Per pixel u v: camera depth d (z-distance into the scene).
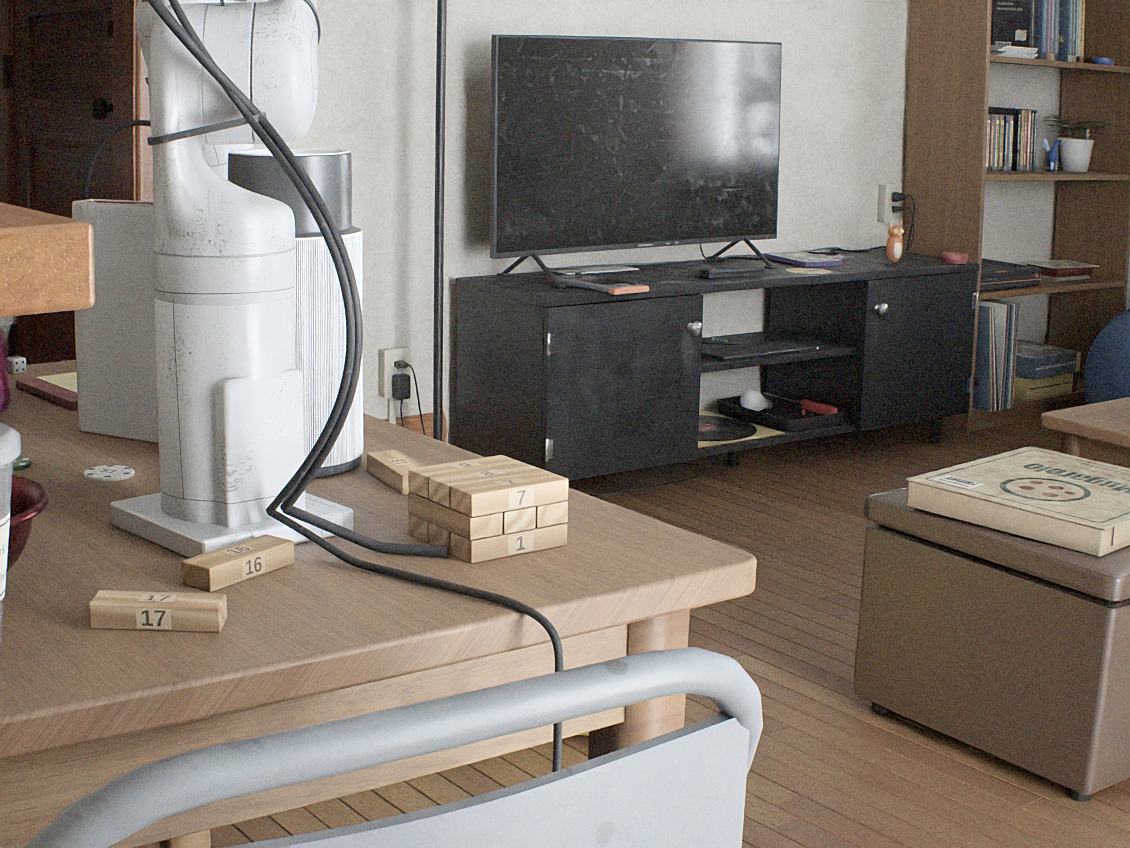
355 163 3.815
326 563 1.037
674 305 3.916
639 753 0.765
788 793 2.423
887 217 4.855
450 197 3.987
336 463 1.246
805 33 4.568
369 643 0.901
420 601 0.970
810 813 2.355
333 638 0.905
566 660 1.037
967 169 4.672
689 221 4.177
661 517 3.890
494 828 0.714
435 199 3.704
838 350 4.320
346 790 0.957
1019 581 2.408
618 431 3.889
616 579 1.018
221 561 0.986
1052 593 2.356
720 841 0.818
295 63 1.003
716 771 0.805
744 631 3.123
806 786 2.446
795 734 2.641
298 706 0.926
